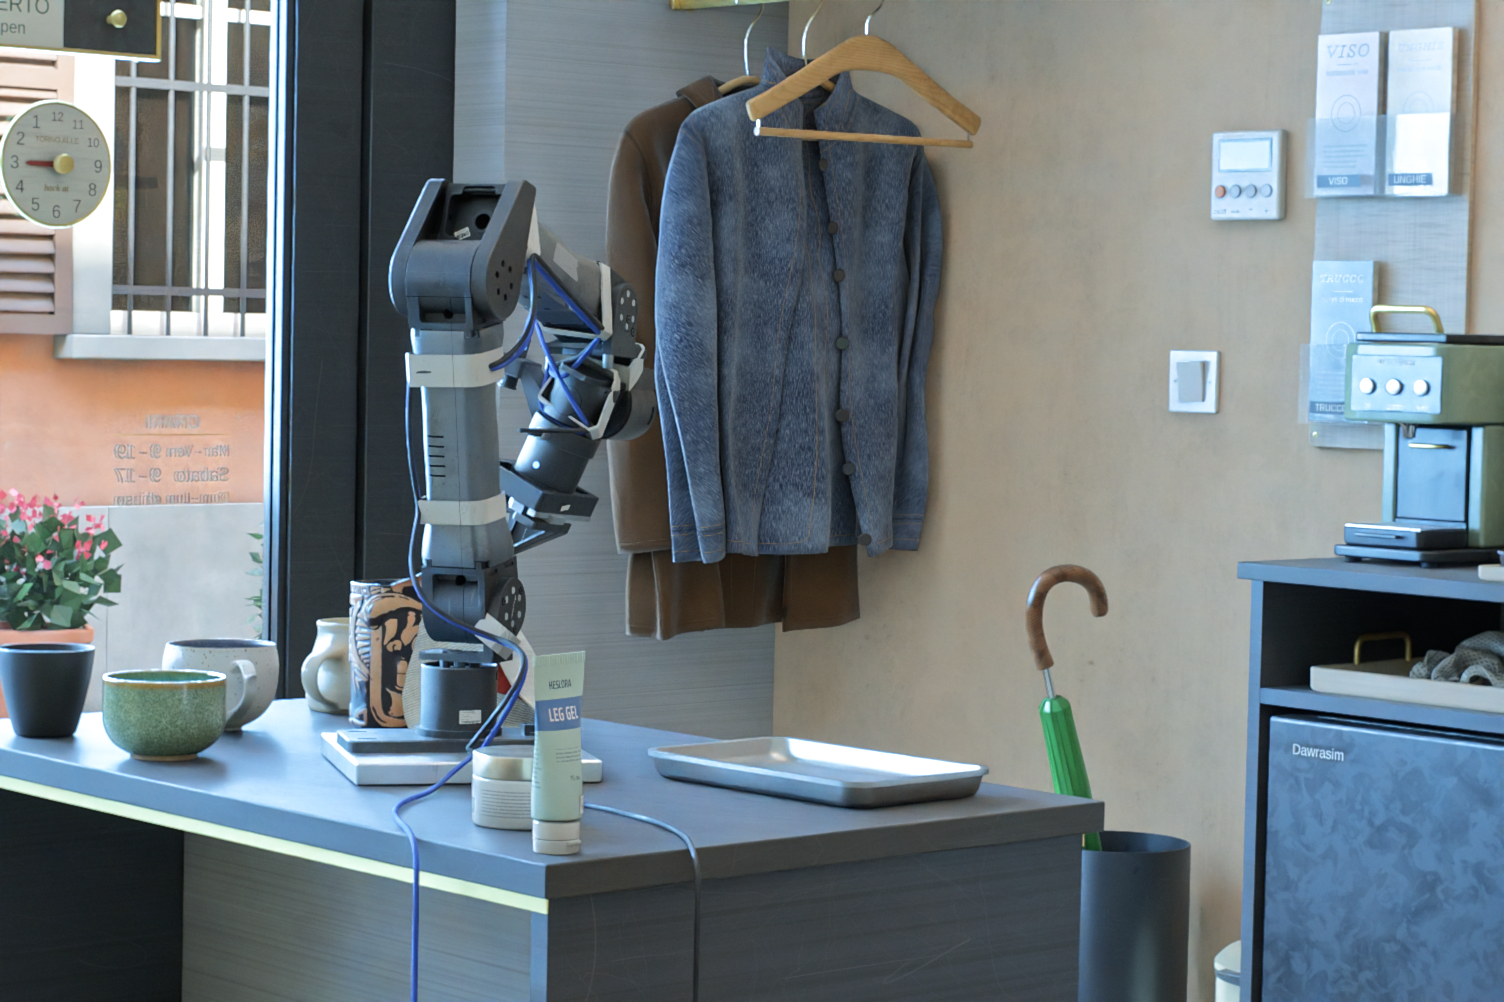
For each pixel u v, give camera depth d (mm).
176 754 2711
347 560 4893
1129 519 4718
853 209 4830
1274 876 3923
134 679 2774
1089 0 4759
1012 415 4884
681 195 4637
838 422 4872
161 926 3058
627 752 2836
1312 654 3993
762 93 4579
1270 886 3928
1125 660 4728
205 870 3043
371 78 4862
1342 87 4385
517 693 2603
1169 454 4661
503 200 2674
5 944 2953
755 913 2382
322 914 2905
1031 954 2574
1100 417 4756
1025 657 4873
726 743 2745
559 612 4987
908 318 4920
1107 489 4748
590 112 4978
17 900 2959
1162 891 4456
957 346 4966
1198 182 4614
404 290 2658
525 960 2693
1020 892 2562
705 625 4846
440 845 2326
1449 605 4167
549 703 2277
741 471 4764
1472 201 4270
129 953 3037
